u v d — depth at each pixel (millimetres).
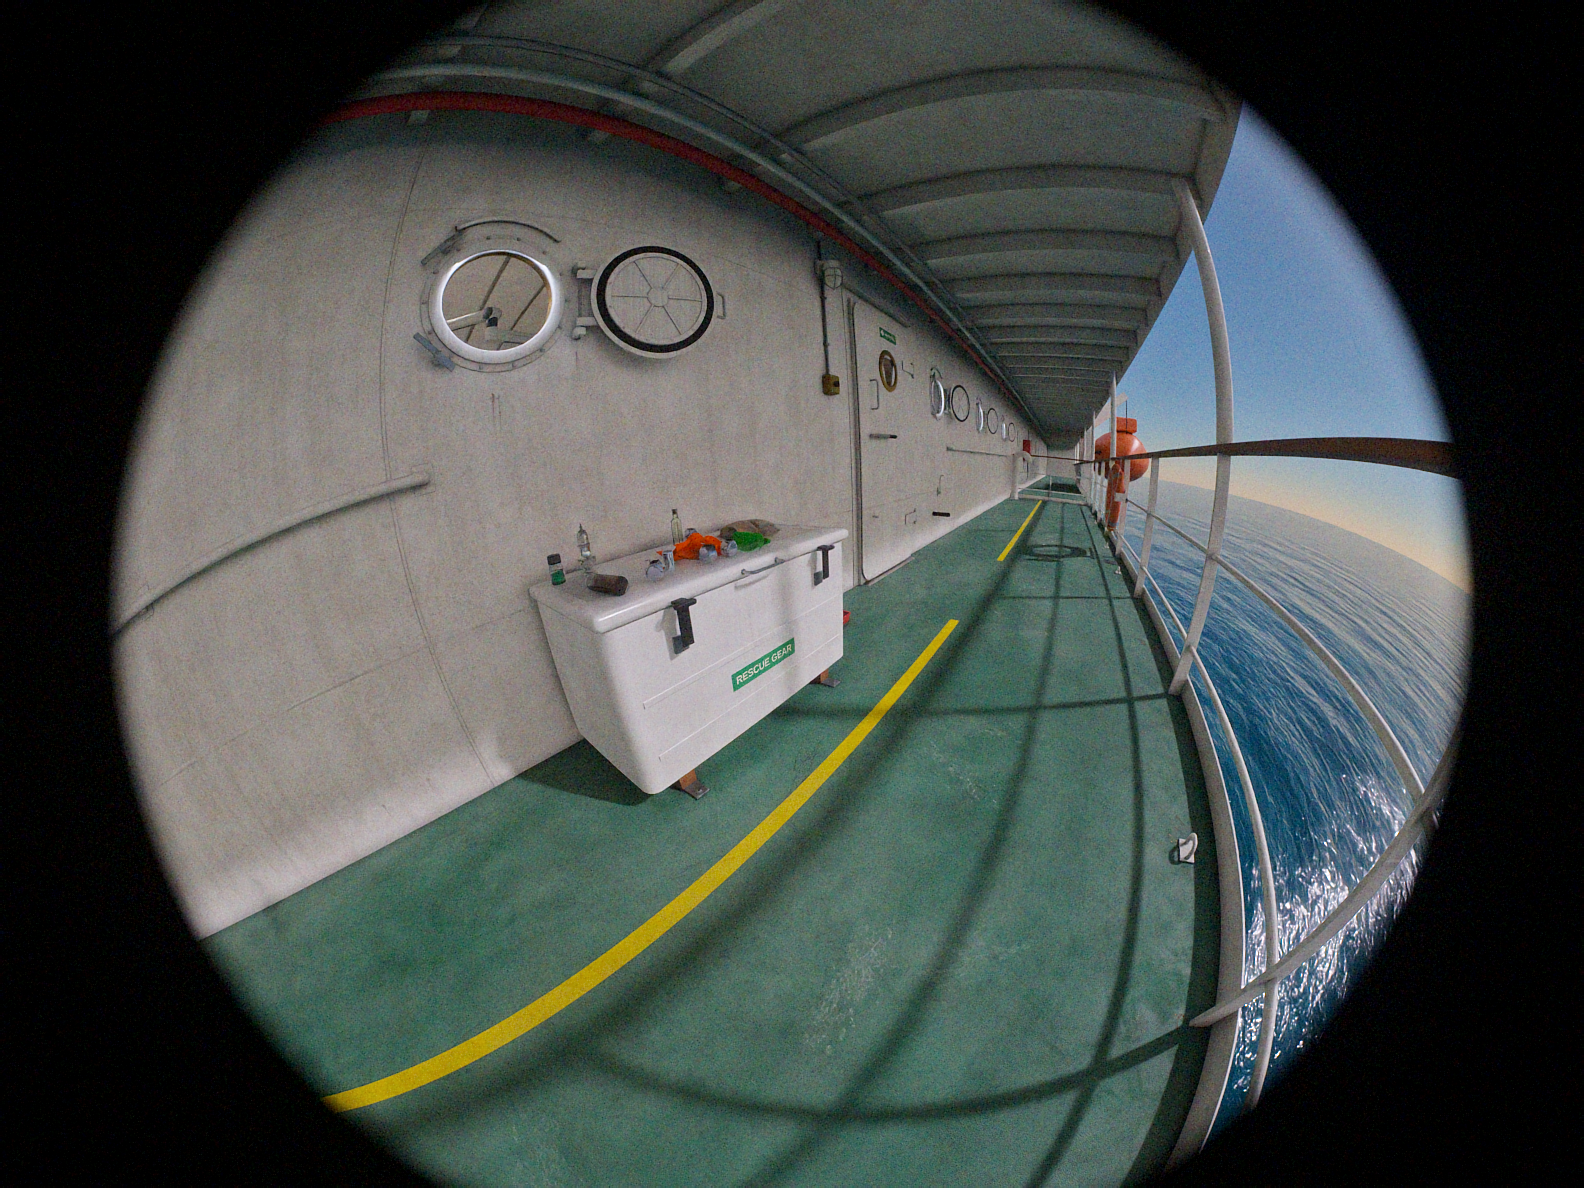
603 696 892
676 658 955
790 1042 428
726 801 1034
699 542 1224
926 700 1431
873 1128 247
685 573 1015
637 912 692
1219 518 908
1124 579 2594
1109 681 1373
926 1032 417
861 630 2052
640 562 1174
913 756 1157
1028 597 2347
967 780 1030
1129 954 420
